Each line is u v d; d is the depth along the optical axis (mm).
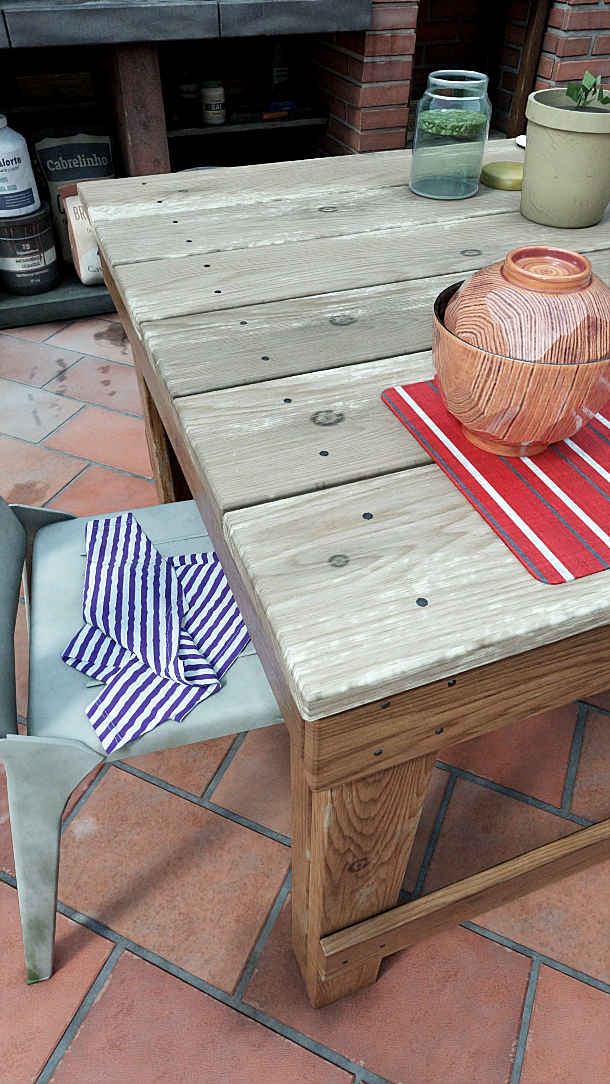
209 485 485
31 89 2371
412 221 861
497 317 428
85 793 1159
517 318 423
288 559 428
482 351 427
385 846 626
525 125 2701
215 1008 936
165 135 2173
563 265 451
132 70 2033
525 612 398
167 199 915
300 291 710
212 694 783
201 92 2415
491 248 798
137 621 843
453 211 888
